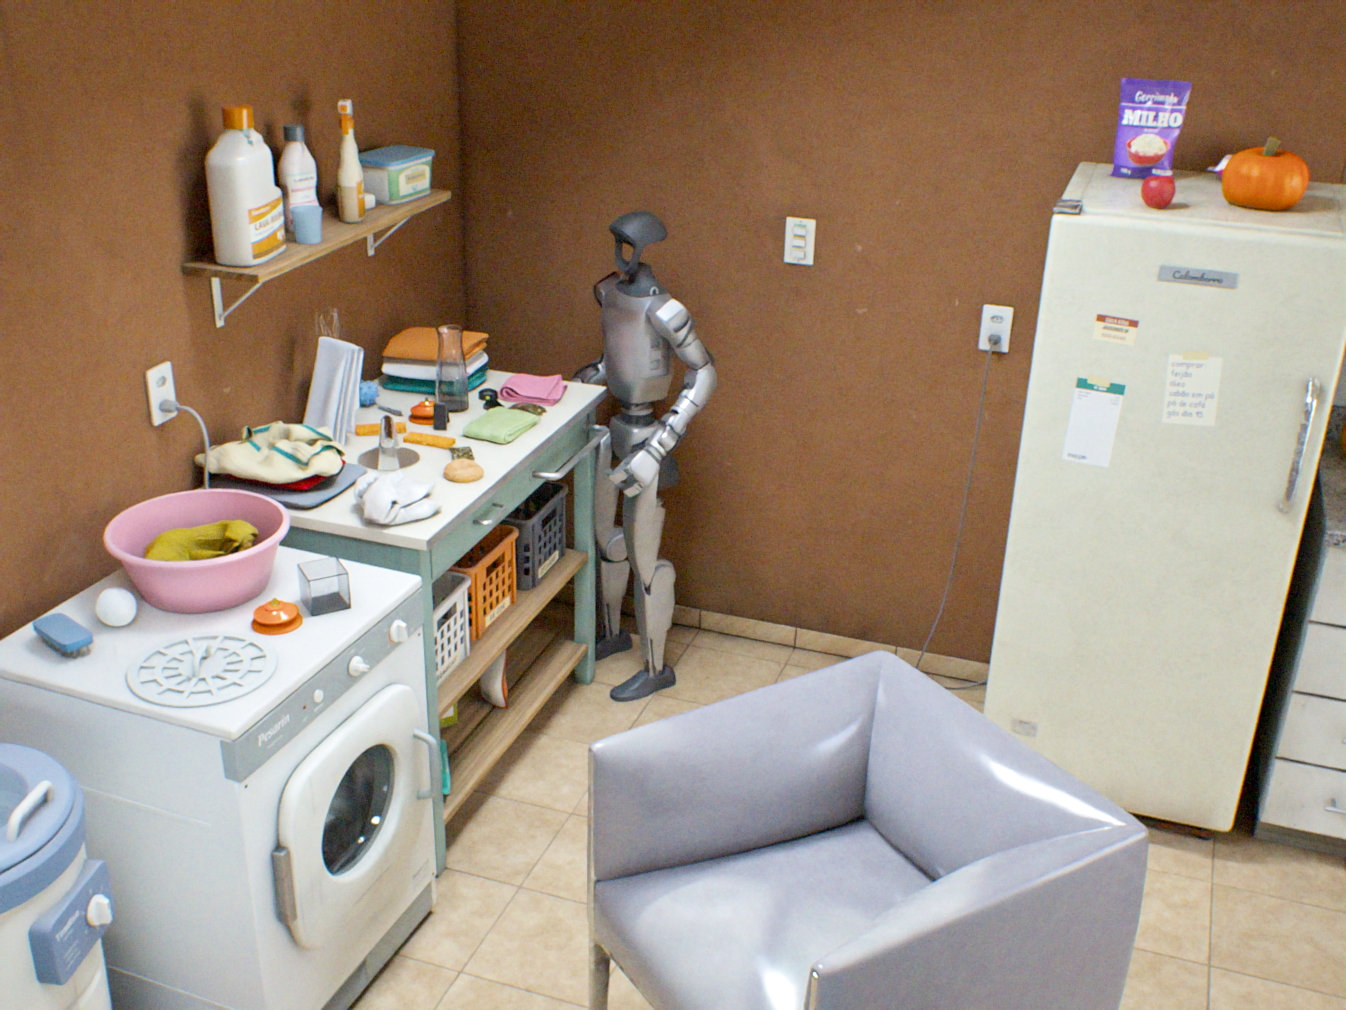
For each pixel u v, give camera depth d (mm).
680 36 3747
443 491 3192
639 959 2609
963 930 2233
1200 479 3127
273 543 2743
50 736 2589
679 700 4093
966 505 4007
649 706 4062
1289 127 3362
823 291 3896
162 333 2997
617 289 3762
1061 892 2337
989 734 2666
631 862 2689
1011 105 3546
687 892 2631
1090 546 3271
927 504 4044
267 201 3011
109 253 2808
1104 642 3354
